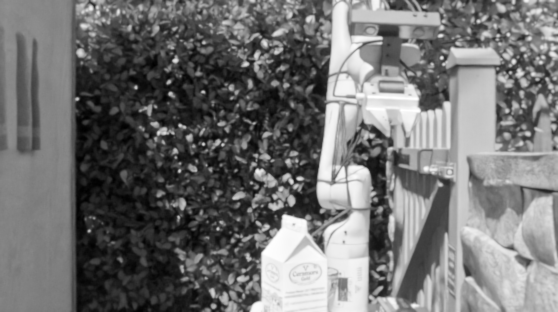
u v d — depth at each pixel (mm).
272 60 2629
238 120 2665
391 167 2498
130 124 2609
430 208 1540
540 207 847
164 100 2767
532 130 4547
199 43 2577
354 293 1134
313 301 798
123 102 2558
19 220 1904
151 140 2690
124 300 2563
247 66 2758
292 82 2592
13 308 1859
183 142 2787
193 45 2610
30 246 2012
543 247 843
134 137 2609
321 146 2740
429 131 1744
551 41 3722
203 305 3197
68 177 2304
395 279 2290
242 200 2747
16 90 1882
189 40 2732
